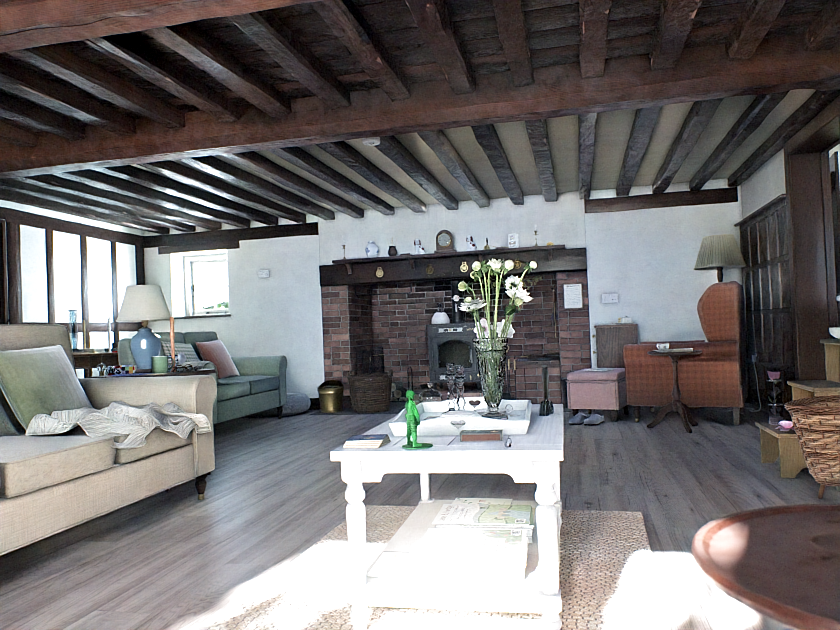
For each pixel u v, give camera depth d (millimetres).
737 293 5122
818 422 2755
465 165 5450
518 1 2610
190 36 2841
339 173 5598
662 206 6597
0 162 4283
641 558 2258
